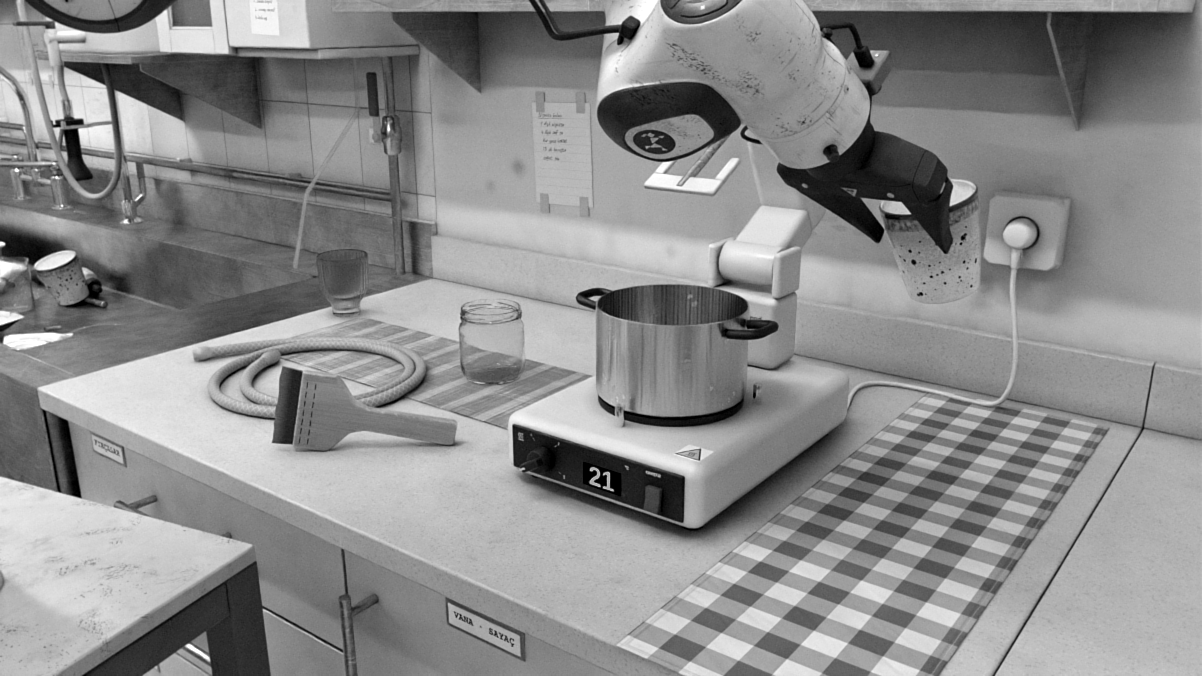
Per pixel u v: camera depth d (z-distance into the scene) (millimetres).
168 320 1622
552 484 1057
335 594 1069
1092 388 1221
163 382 1349
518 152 1704
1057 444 1150
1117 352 1212
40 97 2144
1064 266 1225
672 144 765
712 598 848
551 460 1012
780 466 1059
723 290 1102
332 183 2016
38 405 1339
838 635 797
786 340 1179
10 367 1406
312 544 1072
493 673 939
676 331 978
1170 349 1176
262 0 1638
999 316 1287
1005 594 855
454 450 1139
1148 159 1141
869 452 1130
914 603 840
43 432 1351
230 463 1105
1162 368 1169
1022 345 1260
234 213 2223
